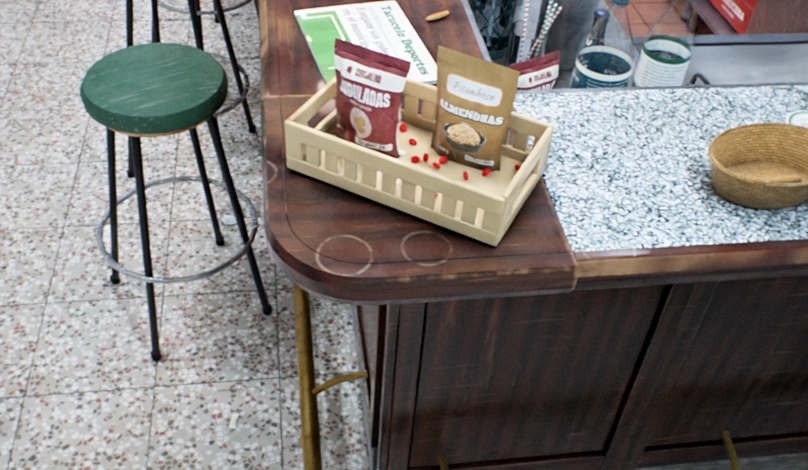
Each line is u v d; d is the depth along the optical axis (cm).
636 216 122.5
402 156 128.3
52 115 310.4
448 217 115.9
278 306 247.0
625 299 156.2
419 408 170.8
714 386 180.0
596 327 160.7
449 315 152.5
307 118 124.3
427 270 112.0
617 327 161.6
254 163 295.9
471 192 111.2
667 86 149.2
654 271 116.7
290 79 144.4
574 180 128.0
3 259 255.1
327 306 248.0
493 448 184.8
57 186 281.2
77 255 258.0
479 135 122.7
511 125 125.6
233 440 212.8
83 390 221.5
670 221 122.1
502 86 117.8
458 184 111.6
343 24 157.8
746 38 208.2
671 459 197.0
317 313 245.8
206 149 300.3
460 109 121.9
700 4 371.0
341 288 111.2
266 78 145.2
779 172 131.4
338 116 127.5
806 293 162.4
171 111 187.3
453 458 185.4
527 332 158.9
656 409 181.2
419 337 154.0
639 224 121.2
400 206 119.0
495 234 113.8
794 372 180.5
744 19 346.0
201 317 242.3
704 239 119.6
